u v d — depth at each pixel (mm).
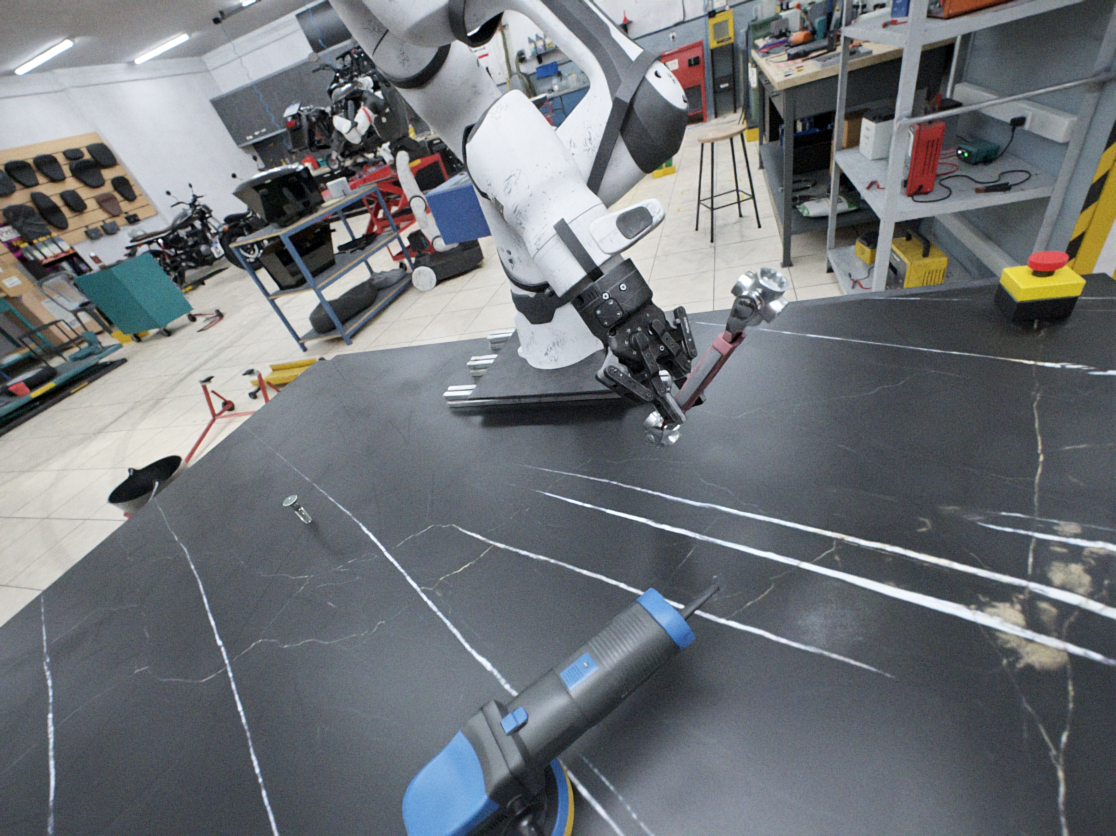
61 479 3066
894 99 2735
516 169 422
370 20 565
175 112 8136
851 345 746
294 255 3176
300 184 3544
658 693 428
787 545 508
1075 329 645
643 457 673
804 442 615
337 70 6480
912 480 529
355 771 444
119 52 6822
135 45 6757
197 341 4895
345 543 697
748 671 422
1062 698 352
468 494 710
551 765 385
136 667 616
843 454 583
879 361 699
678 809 361
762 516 544
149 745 523
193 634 635
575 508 631
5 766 551
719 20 6361
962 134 1917
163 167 7924
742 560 508
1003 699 361
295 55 8217
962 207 1459
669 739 398
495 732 328
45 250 6341
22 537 2593
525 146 417
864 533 495
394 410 977
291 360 3679
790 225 2565
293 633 592
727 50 6684
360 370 1189
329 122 5632
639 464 664
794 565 488
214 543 783
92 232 7021
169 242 7440
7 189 6170
